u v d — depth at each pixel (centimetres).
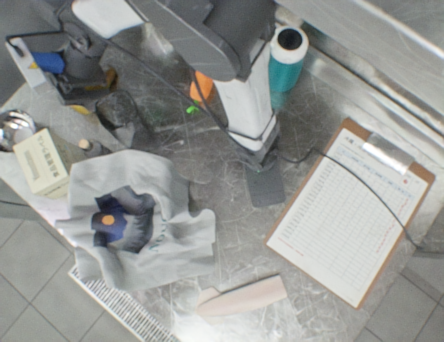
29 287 141.9
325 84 67.4
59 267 143.5
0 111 67.8
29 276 142.9
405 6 13.1
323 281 58.9
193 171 64.1
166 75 68.6
